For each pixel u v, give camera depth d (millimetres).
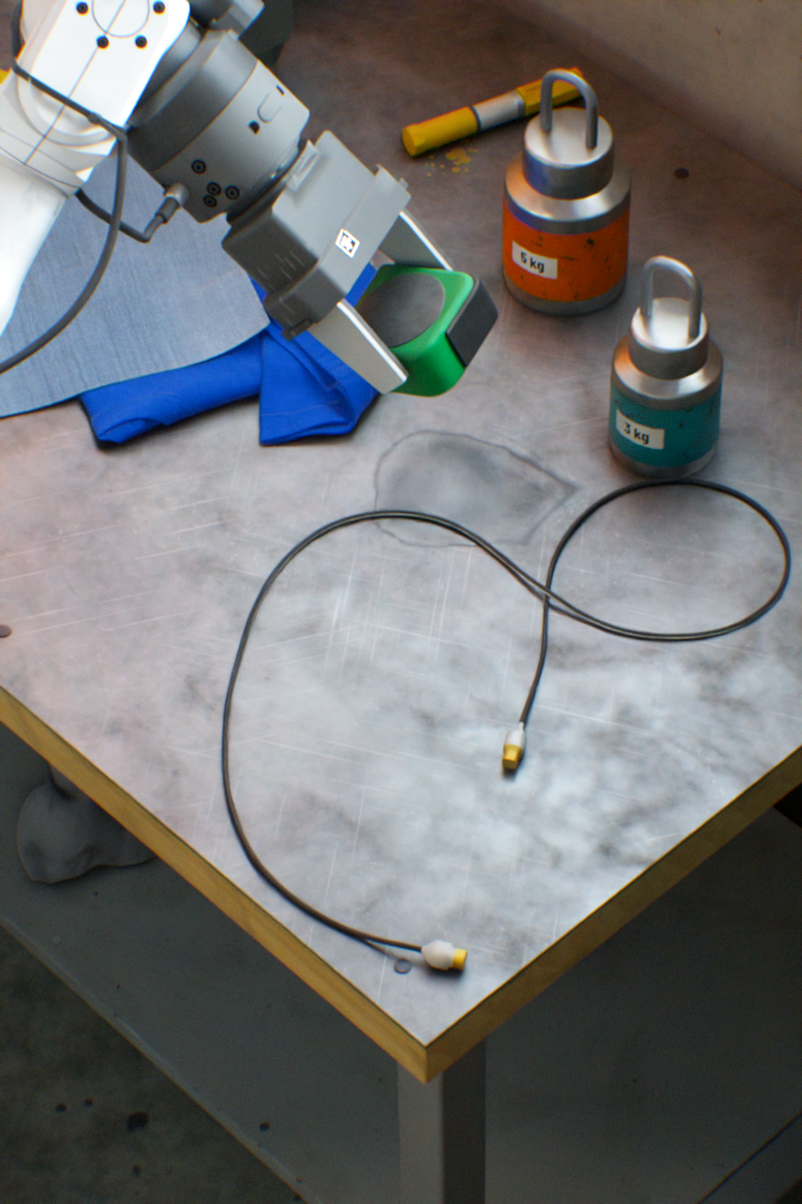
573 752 2152
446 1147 2179
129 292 2419
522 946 2054
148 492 2307
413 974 2042
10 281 1913
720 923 2835
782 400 2355
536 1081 2735
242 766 2149
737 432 2335
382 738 2162
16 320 2416
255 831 2115
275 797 2132
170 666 2205
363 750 2156
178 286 2424
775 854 2881
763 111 2543
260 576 2255
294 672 2200
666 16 2568
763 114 2544
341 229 1959
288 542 2274
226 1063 2751
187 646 2216
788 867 2872
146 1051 2772
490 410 2353
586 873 2090
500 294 2429
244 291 2398
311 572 2256
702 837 2123
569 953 2078
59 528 2286
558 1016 2776
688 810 2121
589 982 2798
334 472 2316
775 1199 2661
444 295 1991
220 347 2378
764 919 2837
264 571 2258
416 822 2118
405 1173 2239
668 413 2259
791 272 2439
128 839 2882
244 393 2354
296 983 2802
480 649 2210
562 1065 2745
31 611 2238
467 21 2630
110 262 2441
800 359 2381
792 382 2366
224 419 2351
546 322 2409
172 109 1912
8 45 2619
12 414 2355
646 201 2491
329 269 1942
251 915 2094
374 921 2068
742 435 2333
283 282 1961
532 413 2350
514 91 2544
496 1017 2055
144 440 2339
